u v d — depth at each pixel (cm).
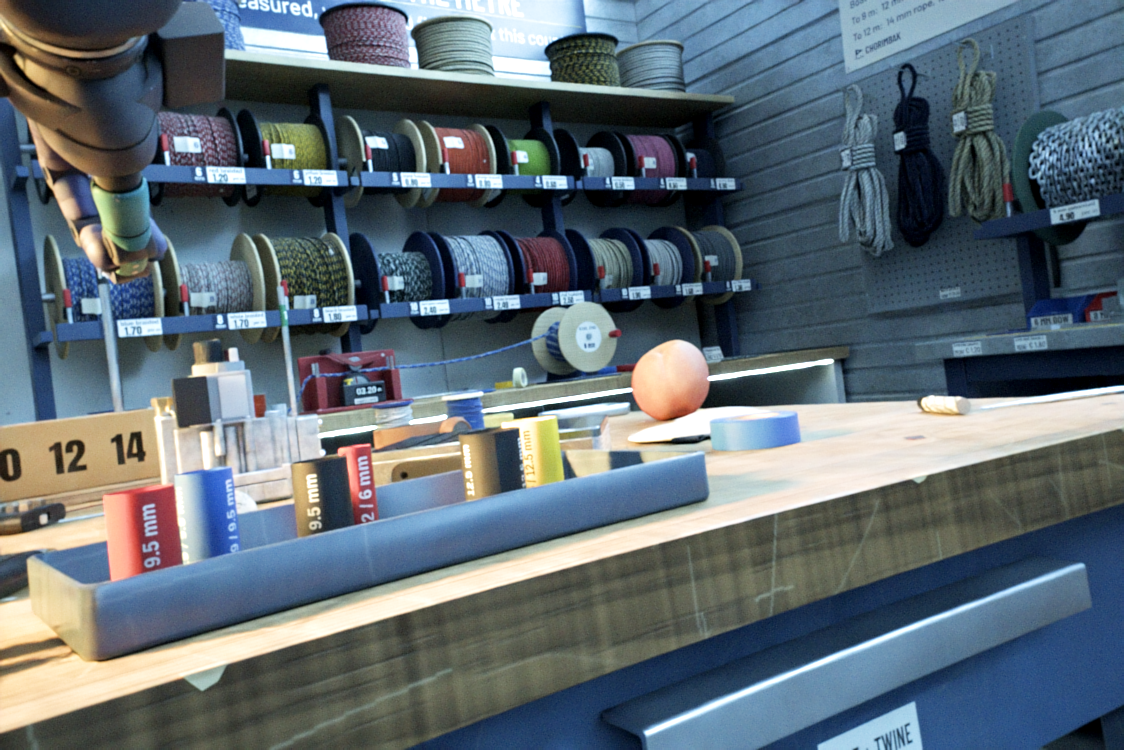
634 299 315.6
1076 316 226.4
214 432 61.9
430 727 28.6
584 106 332.9
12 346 249.1
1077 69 256.4
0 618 36.3
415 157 285.9
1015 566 52.0
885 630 43.2
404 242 311.4
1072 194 228.4
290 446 64.6
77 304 233.2
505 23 362.1
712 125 363.6
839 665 40.8
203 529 35.9
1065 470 48.7
